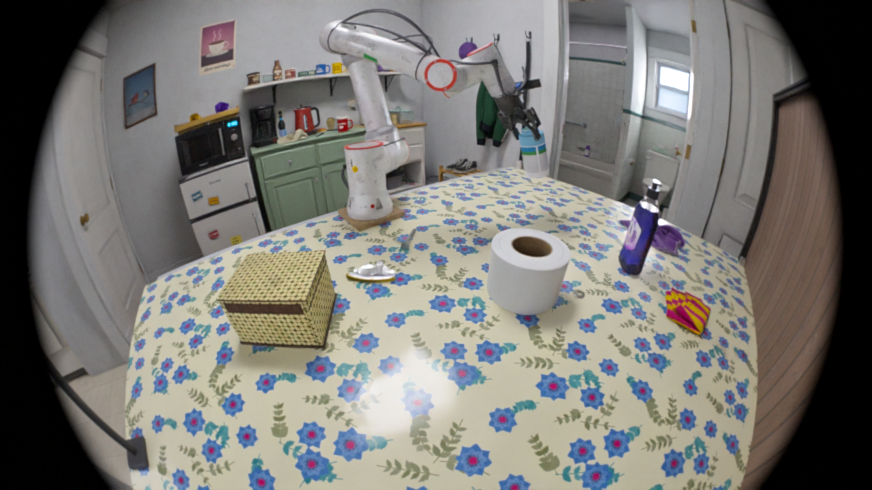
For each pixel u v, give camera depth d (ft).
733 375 0.845
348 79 6.572
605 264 2.051
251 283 1.279
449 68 1.800
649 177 9.144
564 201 3.284
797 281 0.557
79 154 1.499
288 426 0.941
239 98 4.951
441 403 1.117
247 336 1.298
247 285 1.262
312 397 1.099
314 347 1.358
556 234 2.509
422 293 1.799
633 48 6.136
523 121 2.311
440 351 1.386
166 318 1.360
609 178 9.246
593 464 0.759
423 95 8.241
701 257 2.076
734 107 2.090
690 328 1.278
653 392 0.993
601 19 7.722
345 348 1.384
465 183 3.808
